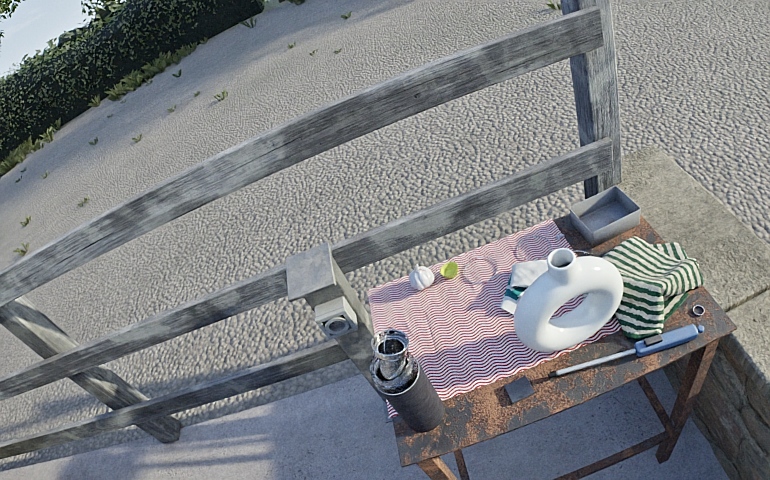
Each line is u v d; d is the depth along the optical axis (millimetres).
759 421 785
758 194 1590
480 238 1991
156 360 2116
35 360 2521
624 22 3149
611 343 693
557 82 2770
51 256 1011
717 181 1725
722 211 1026
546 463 1200
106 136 6470
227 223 2865
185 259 2729
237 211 2933
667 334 644
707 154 1859
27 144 9836
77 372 1298
